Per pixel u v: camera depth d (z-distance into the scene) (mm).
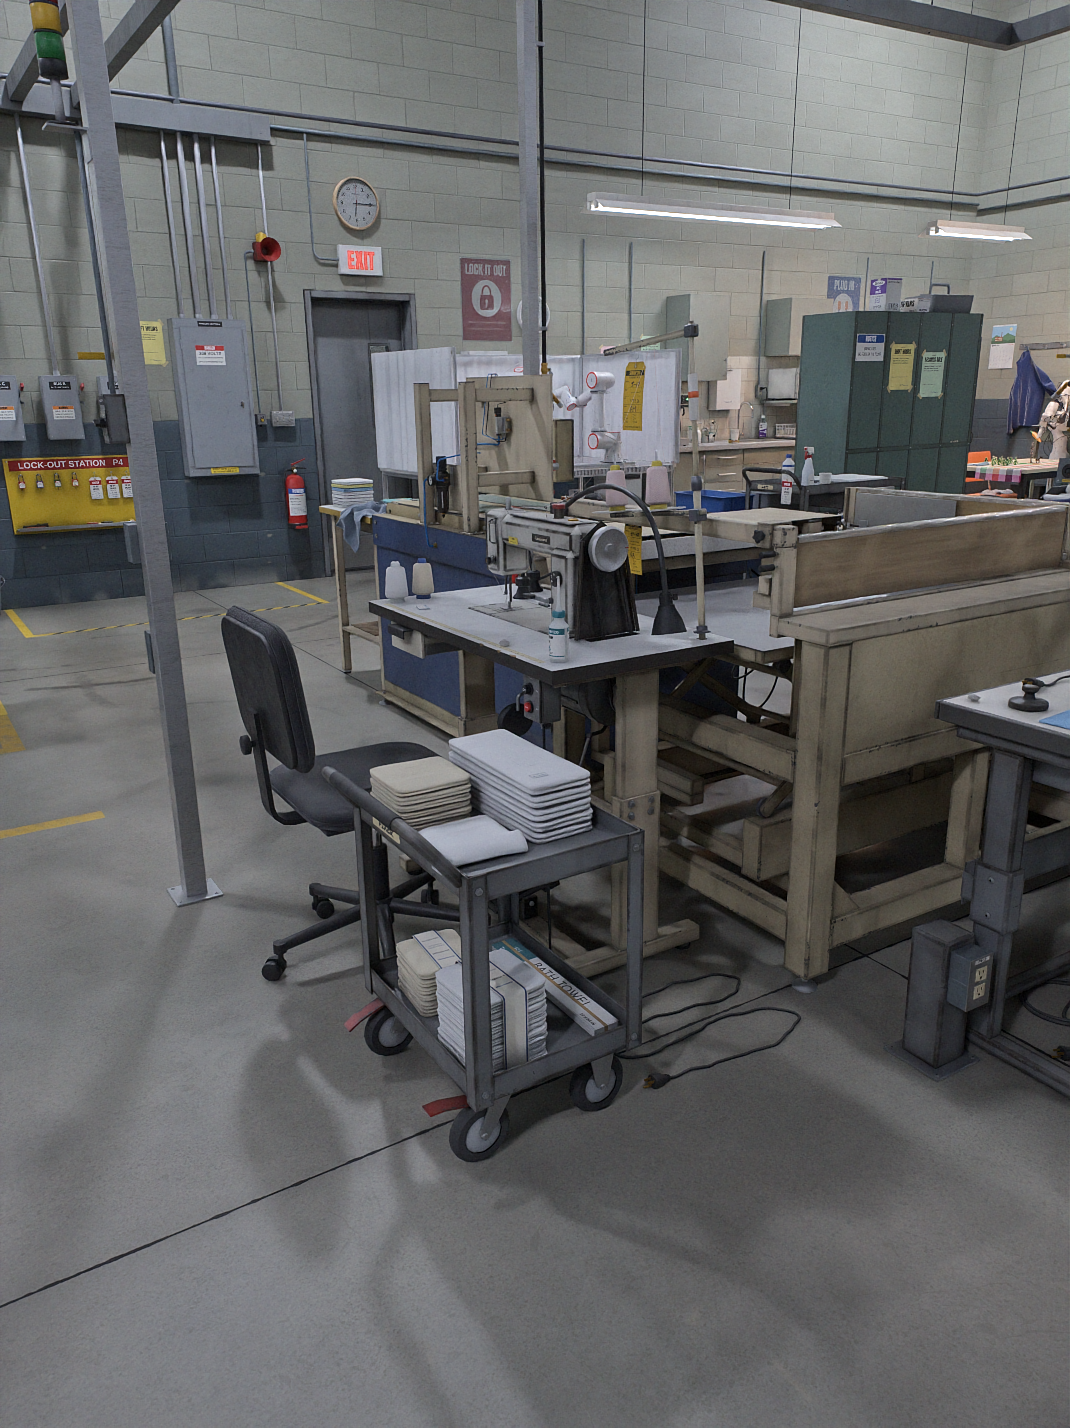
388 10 7785
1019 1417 1531
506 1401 1558
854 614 2453
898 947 2781
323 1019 2498
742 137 9636
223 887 3175
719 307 9542
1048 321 10937
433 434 7398
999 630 2615
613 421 8822
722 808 3712
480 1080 1926
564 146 8750
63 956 2803
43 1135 2131
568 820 2052
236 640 2473
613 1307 1710
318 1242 1849
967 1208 1907
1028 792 2156
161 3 5014
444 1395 1569
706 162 9499
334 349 8305
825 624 2355
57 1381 1608
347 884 3180
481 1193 1952
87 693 5279
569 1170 2005
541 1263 1796
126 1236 1873
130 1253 1836
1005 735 2126
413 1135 2105
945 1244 1828
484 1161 2032
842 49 9984
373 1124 2139
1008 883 2191
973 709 2186
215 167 7357
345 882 3193
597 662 2325
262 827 3610
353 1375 1603
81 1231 1887
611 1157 2037
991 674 2642
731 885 2740
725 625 2763
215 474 7762
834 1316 1691
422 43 7964
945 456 7416
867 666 2393
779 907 2611
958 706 2211
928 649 2491
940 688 2549
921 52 10488
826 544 2483
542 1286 1751
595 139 8881
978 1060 2309
